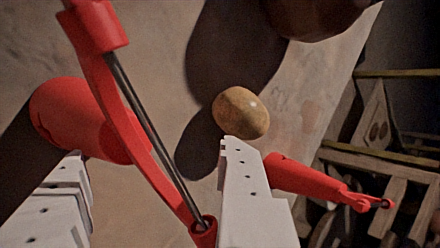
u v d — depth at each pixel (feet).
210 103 0.725
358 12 0.652
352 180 5.504
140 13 0.543
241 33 0.732
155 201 0.688
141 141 0.295
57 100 0.382
